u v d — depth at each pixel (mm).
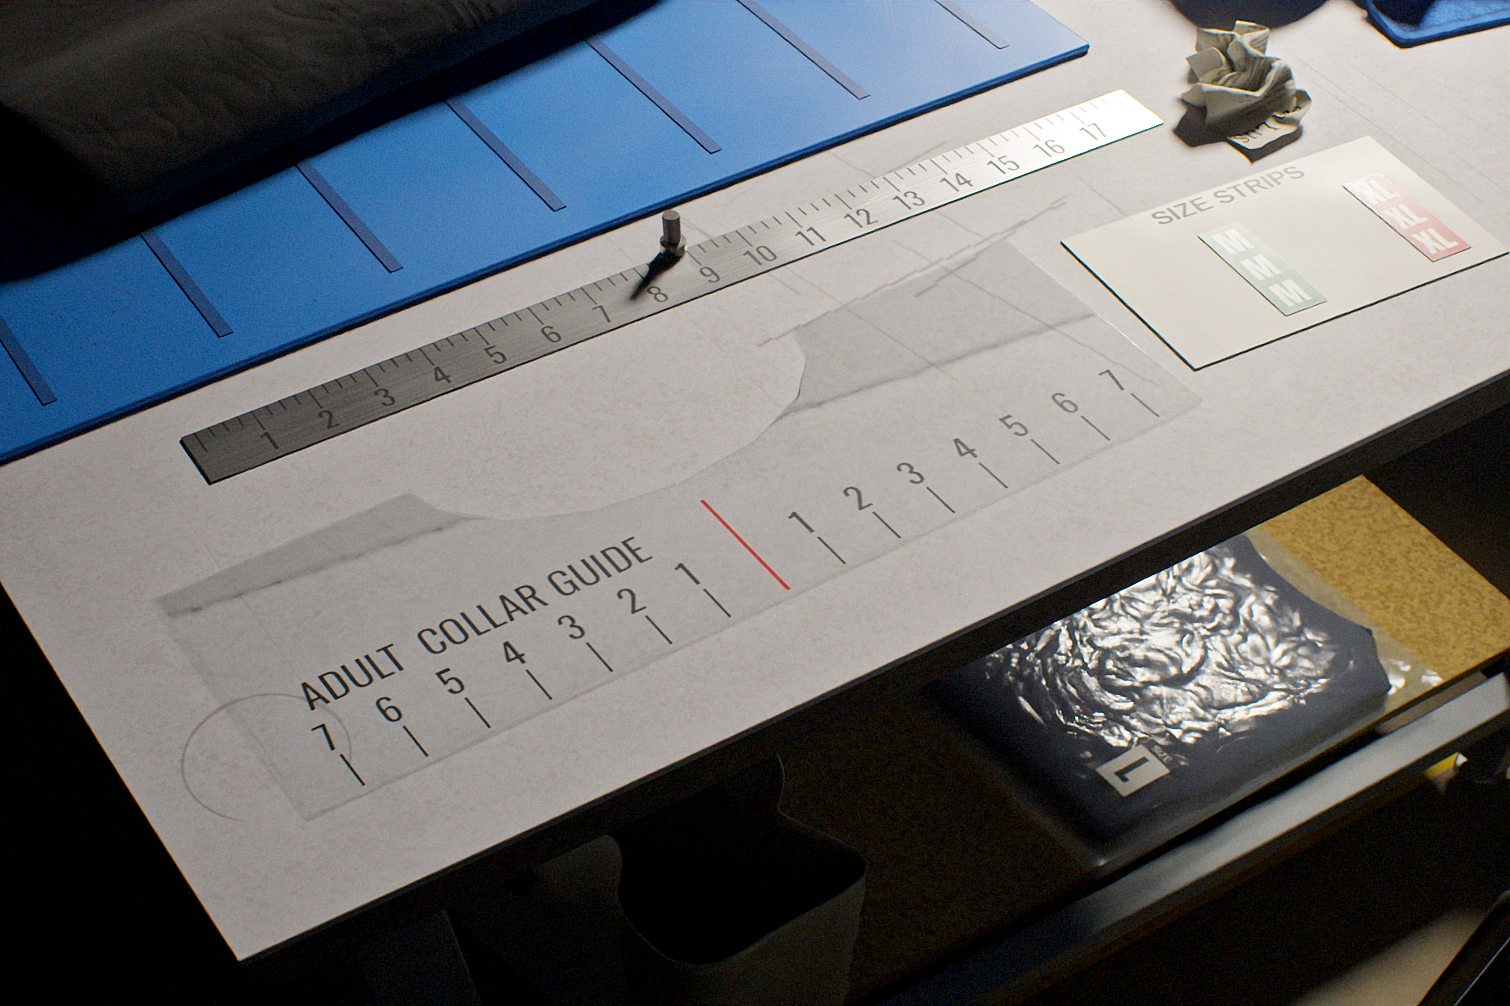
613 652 821
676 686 810
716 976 1119
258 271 955
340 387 912
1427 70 1048
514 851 779
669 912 1449
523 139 1012
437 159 1003
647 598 838
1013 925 1650
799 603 835
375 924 767
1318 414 897
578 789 780
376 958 881
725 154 1003
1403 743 1552
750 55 1052
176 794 780
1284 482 882
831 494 871
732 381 913
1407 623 1600
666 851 1415
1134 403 902
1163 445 886
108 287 950
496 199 984
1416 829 1700
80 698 809
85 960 1636
